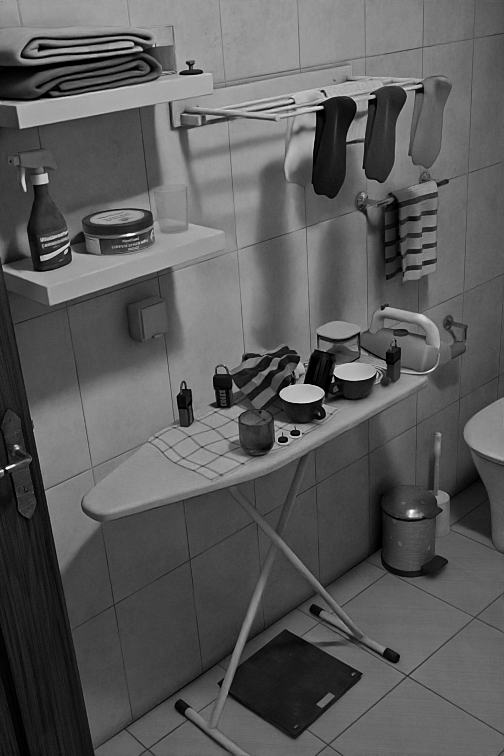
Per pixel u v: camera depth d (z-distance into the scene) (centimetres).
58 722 197.5
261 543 257.6
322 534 277.6
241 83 206.6
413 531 280.5
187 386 220.5
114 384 204.3
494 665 250.2
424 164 211.1
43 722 194.4
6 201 173.6
